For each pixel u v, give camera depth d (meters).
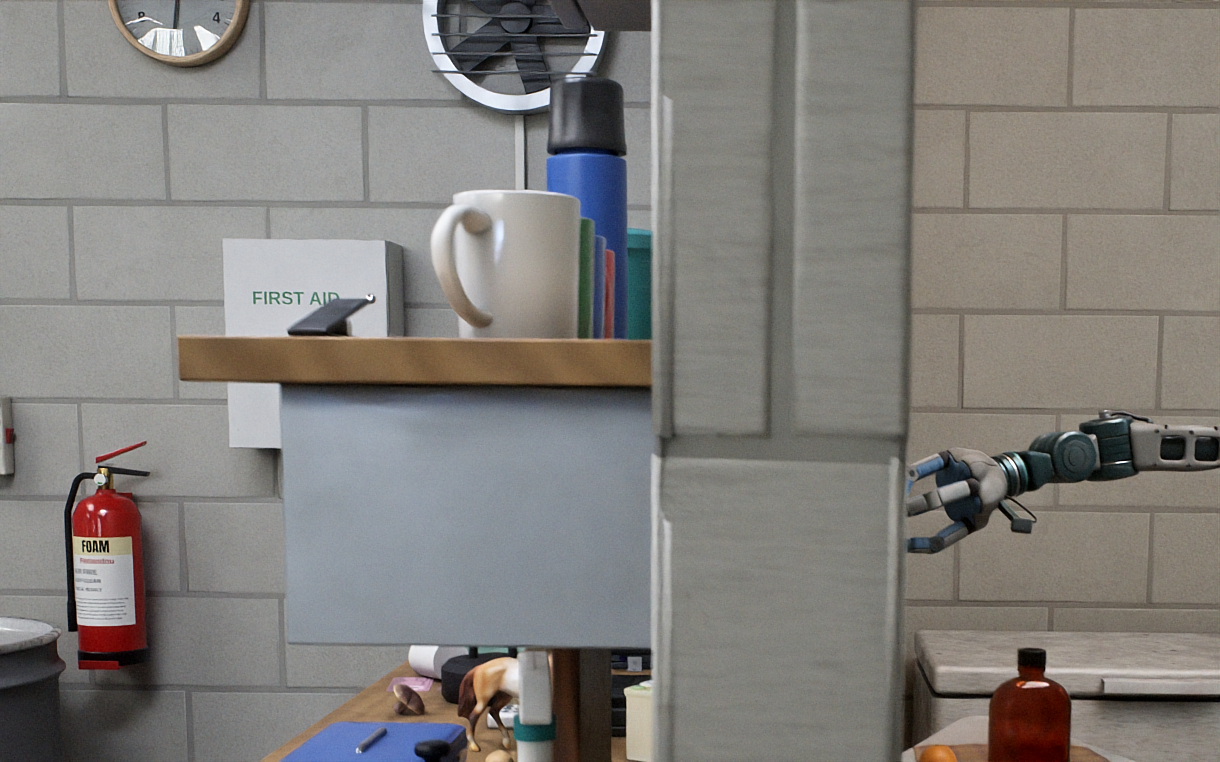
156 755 3.819
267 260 3.506
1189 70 3.575
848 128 0.745
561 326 1.022
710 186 0.749
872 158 0.746
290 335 0.923
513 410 0.962
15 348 3.690
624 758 2.109
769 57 0.741
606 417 0.962
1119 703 3.173
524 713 1.210
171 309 3.675
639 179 3.622
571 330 1.032
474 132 3.612
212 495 3.732
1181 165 3.602
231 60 3.597
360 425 0.965
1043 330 3.656
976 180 3.612
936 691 3.175
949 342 3.663
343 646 3.777
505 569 0.976
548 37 3.581
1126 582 3.733
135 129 3.620
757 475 0.768
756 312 0.757
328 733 1.854
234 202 3.641
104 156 3.629
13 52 3.600
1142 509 3.711
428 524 0.972
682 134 0.746
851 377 0.760
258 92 3.606
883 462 0.767
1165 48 3.569
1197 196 3.611
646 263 1.674
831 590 0.775
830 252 0.752
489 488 0.969
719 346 0.759
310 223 3.643
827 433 0.765
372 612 0.980
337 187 3.632
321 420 0.965
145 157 3.629
